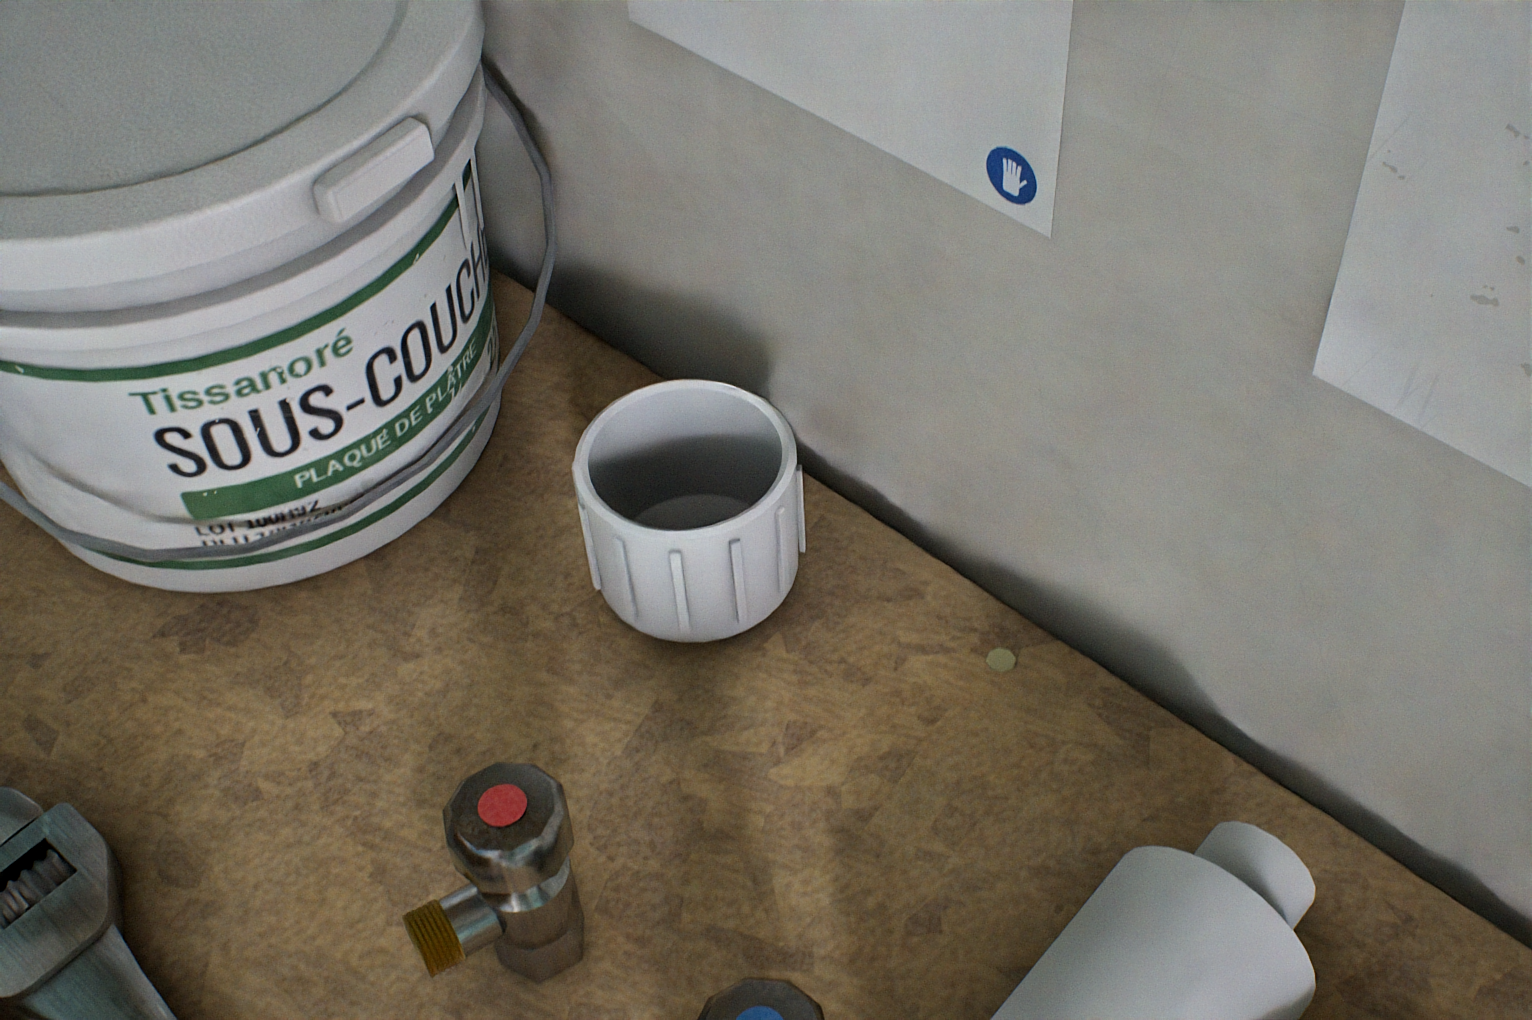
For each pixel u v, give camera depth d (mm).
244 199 409
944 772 469
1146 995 368
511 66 556
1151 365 423
